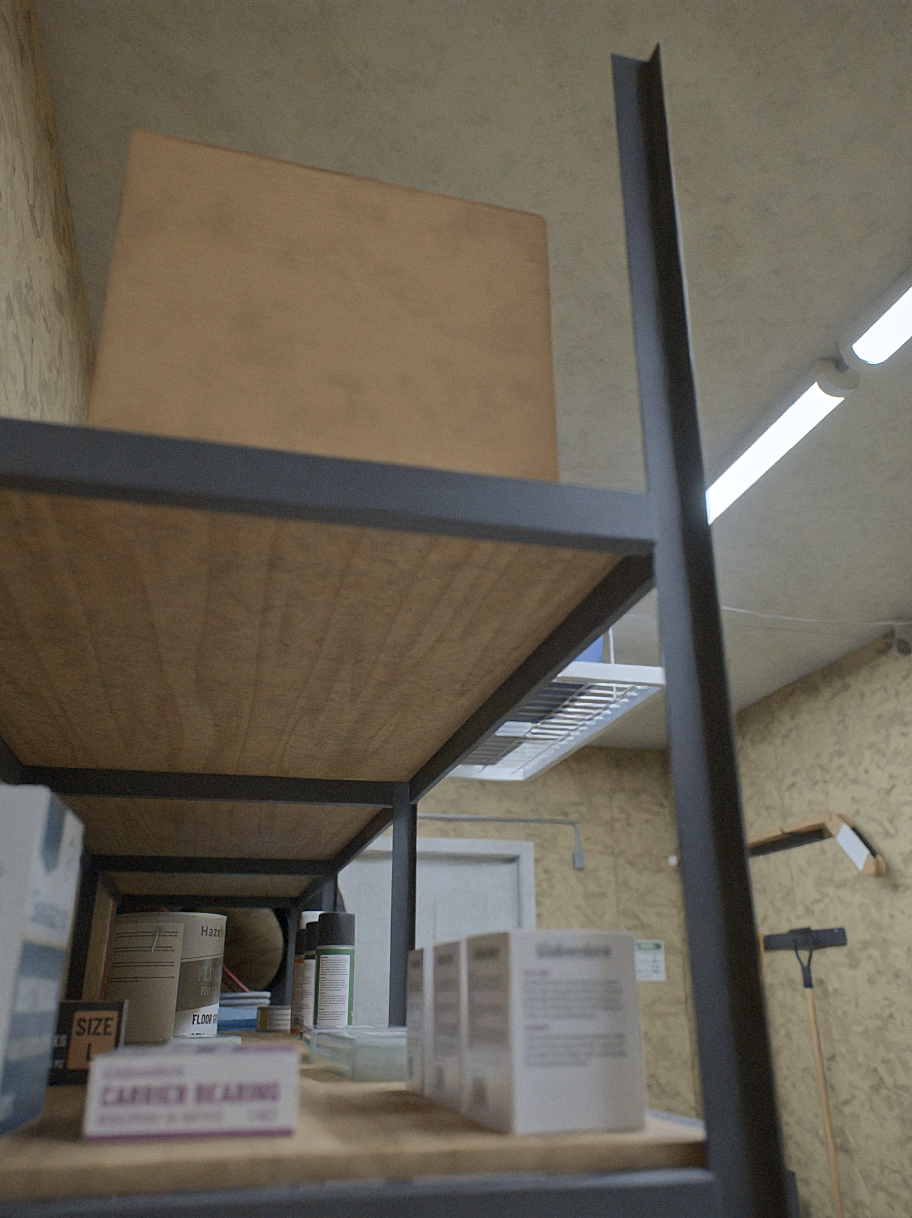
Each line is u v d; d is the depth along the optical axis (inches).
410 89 55.05
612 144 58.61
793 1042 151.14
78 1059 34.42
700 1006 21.51
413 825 60.28
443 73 54.11
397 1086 33.02
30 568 30.24
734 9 50.79
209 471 22.94
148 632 35.59
